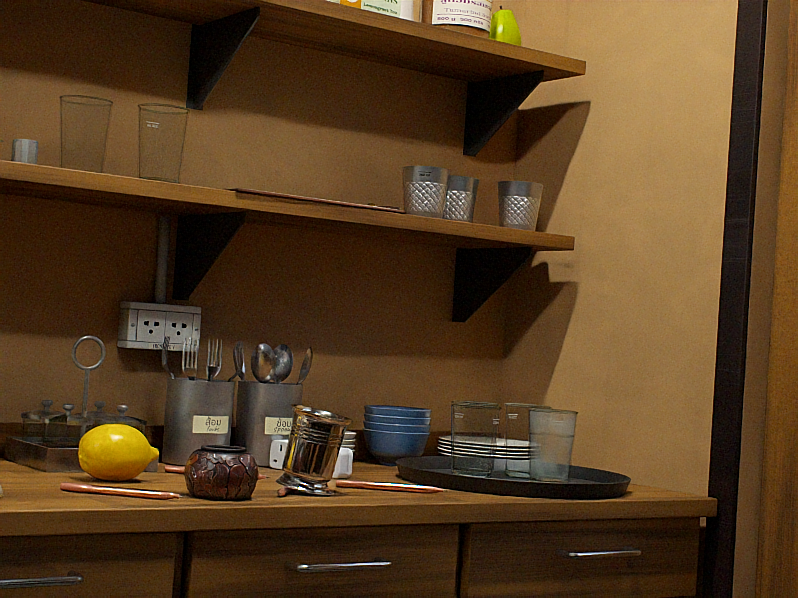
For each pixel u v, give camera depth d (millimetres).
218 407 2011
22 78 1997
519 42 2385
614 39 2345
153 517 1528
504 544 1841
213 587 1589
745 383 2062
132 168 2098
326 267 2302
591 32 2393
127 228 2094
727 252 2091
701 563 2105
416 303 2411
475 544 1812
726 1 2146
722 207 2121
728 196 2097
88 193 1881
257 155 2223
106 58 2071
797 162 2061
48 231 2023
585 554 1877
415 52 2247
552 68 2302
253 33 2187
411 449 2208
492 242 2270
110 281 2080
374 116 2354
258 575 1623
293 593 1651
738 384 2055
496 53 2225
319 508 1653
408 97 2395
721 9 2153
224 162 2189
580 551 1921
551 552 1890
